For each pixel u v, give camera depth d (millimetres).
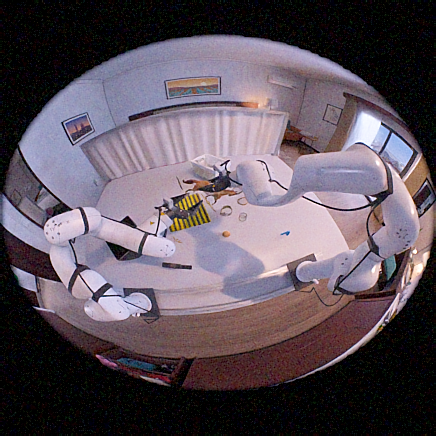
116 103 1302
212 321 837
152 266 555
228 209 754
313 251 580
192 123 741
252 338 674
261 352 448
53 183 642
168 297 464
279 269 515
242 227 684
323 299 851
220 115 712
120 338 490
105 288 202
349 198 1744
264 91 1802
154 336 646
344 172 120
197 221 707
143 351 422
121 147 744
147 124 644
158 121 649
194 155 1042
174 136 812
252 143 1012
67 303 540
